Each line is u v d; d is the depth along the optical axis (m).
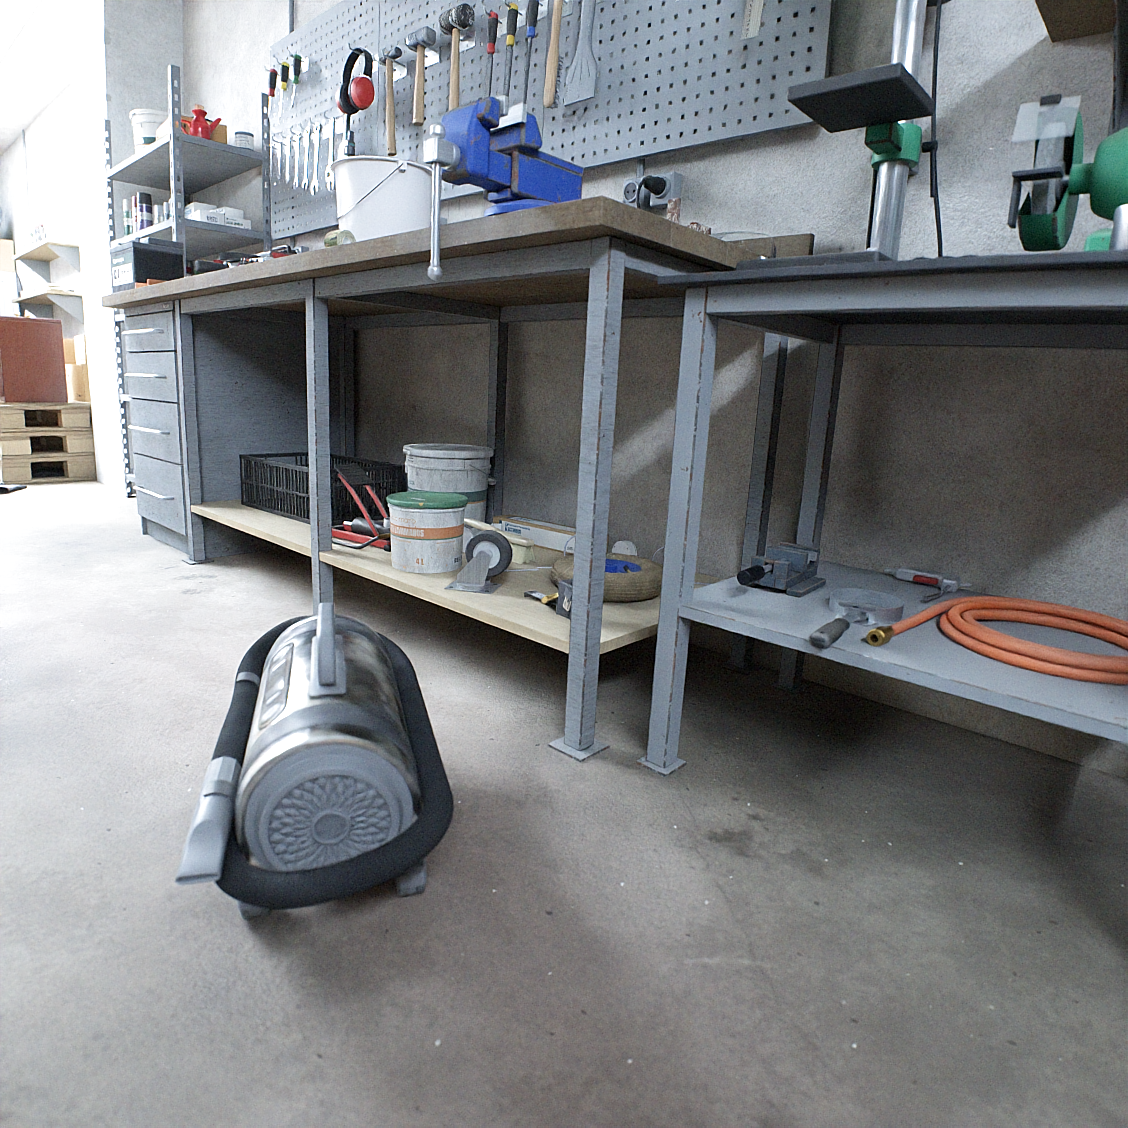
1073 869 0.990
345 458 2.467
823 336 1.377
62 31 4.075
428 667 1.621
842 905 0.906
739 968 0.796
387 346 2.589
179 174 2.717
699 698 1.530
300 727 0.764
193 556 2.395
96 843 0.941
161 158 2.930
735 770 1.237
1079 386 1.227
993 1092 0.647
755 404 1.655
